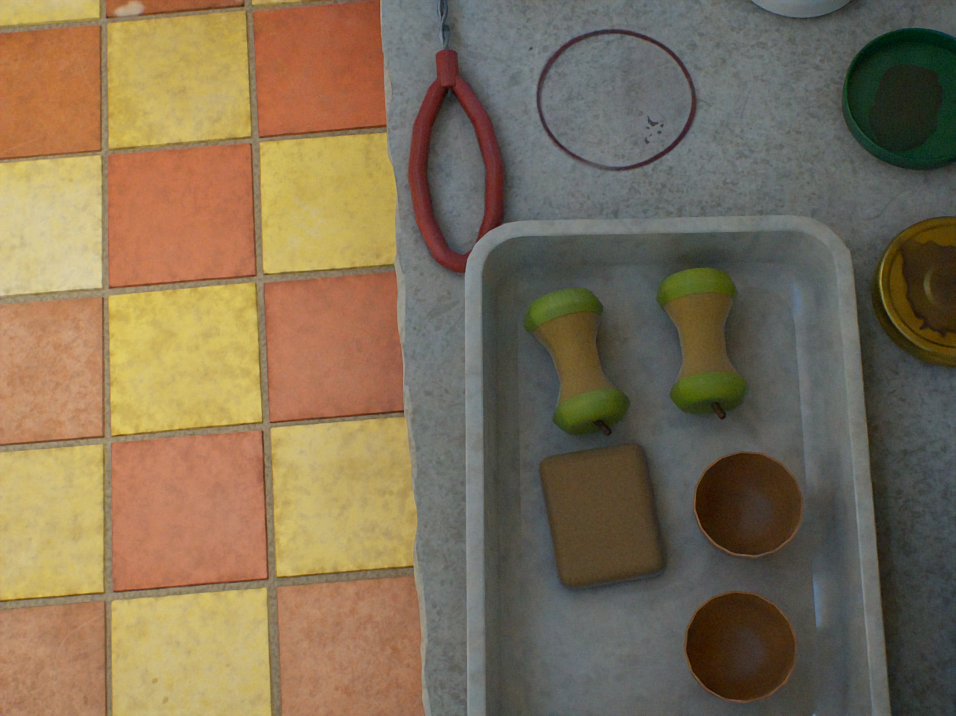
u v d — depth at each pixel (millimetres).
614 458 683
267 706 1566
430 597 685
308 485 1631
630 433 699
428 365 717
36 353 1683
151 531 1622
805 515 686
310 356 1673
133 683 1576
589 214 736
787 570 679
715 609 662
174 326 1688
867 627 643
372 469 1634
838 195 735
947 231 716
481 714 637
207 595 1601
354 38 1785
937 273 710
